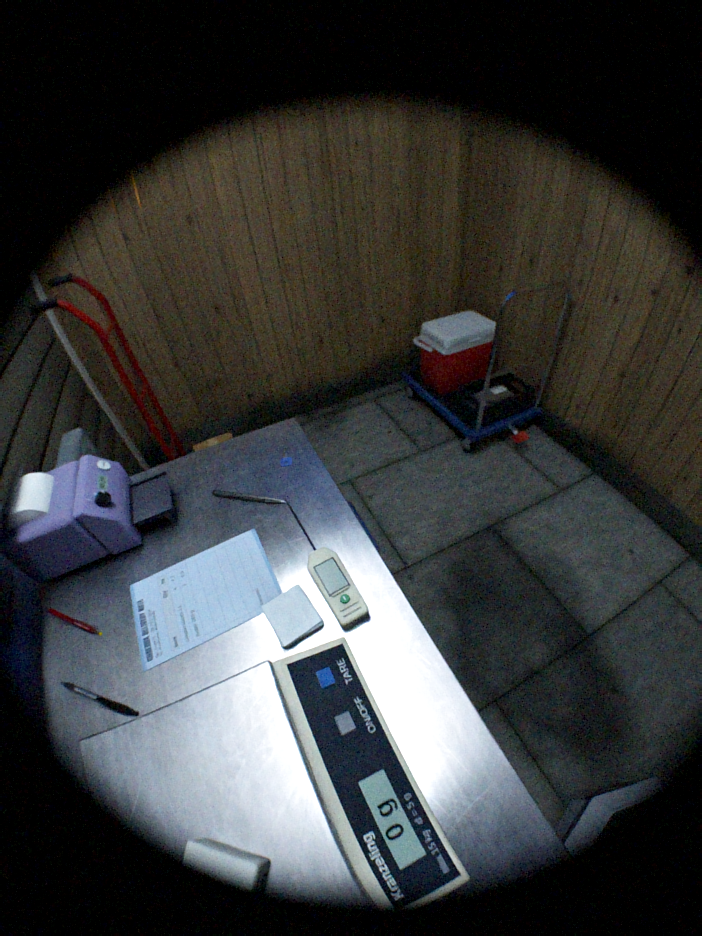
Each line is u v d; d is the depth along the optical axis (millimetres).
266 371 2003
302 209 1524
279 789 298
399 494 1805
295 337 1946
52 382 1070
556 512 1672
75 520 482
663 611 1315
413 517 1705
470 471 1880
